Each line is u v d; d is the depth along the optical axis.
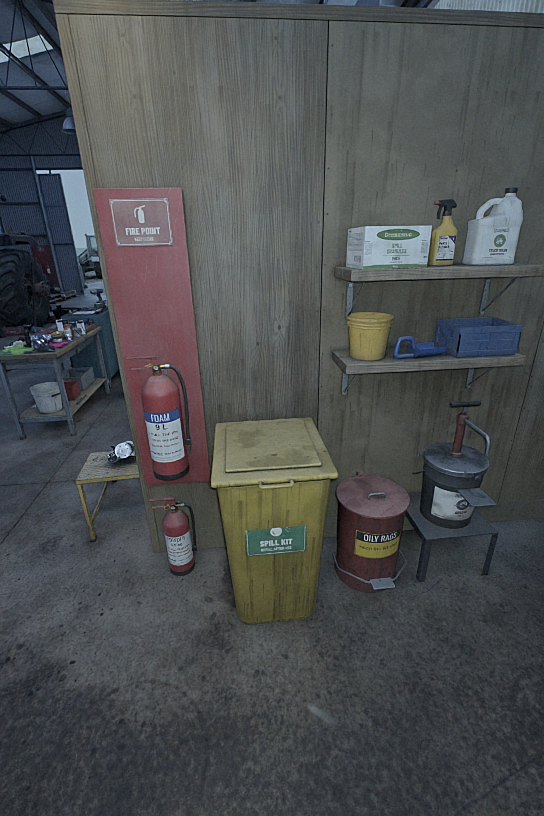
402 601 1.983
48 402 3.773
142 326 1.789
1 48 9.085
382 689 1.592
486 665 1.671
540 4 3.415
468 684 1.601
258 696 1.578
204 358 1.899
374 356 1.750
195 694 1.590
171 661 1.720
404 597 2.005
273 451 1.639
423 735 1.438
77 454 3.489
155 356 1.734
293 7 1.412
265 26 1.427
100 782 1.329
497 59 1.539
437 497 2.008
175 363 1.873
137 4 1.365
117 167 1.554
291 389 2.010
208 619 1.912
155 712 1.530
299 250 1.748
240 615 1.841
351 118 1.569
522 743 1.405
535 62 1.556
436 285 1.873
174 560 2.127
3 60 9.770
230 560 1.687
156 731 1.469
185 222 1.656
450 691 1.578
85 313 4.835
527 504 2.490
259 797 1.284
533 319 1.994
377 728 1.463
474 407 2.165
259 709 1.533
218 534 2.329
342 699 1.560
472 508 2.019
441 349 1.759
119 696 1.588
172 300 1.758
